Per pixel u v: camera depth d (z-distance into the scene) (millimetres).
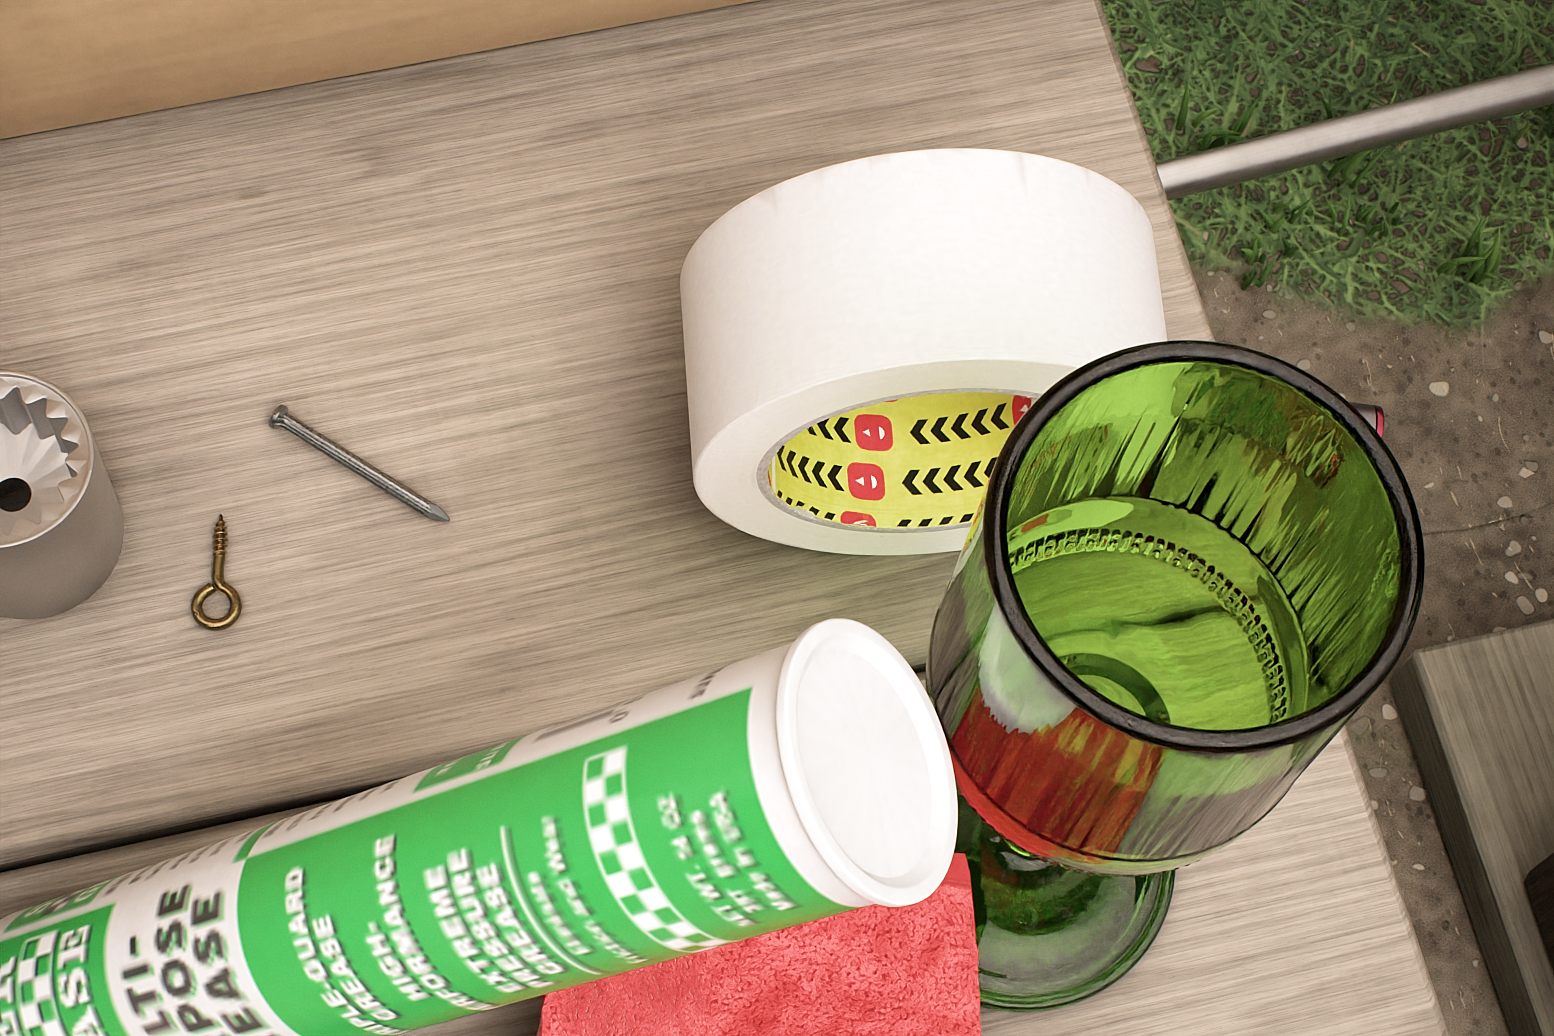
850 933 626
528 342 683
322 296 684
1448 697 1534
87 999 555
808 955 626
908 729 489
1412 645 1600
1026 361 568
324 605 656
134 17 656
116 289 681
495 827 492
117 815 636
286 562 659
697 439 606
